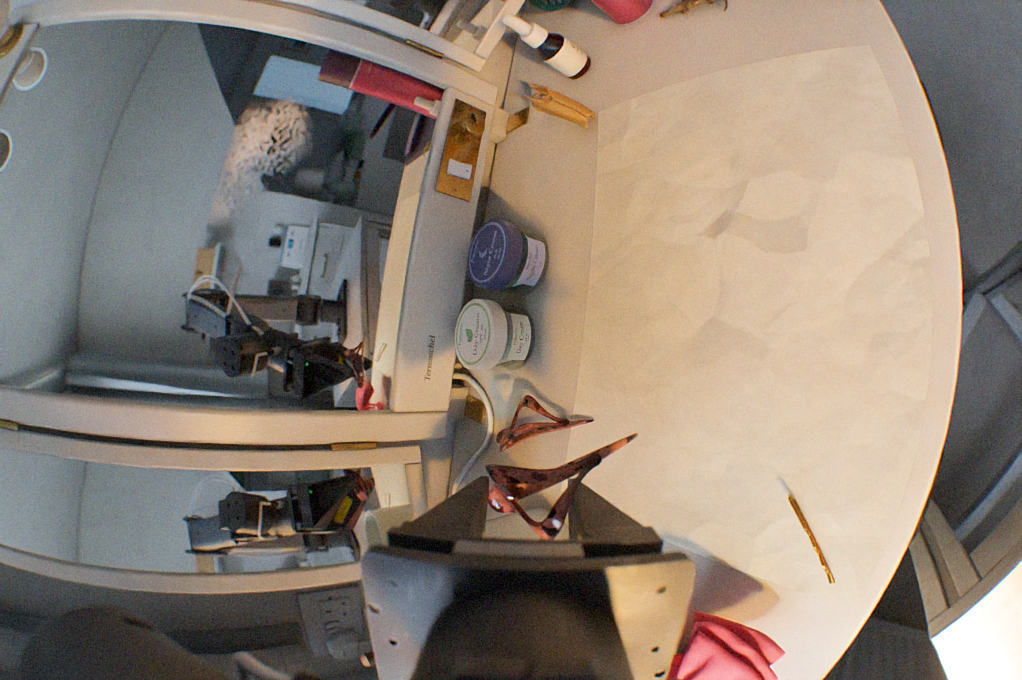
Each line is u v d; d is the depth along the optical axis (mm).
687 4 172
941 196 71
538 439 301
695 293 199
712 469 180
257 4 159
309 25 197
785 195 150
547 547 98
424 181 306
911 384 92
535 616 69
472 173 328
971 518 181
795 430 143
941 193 70
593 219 268
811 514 127
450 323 342
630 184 240
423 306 322
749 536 153
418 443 406
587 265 271
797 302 147
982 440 234
